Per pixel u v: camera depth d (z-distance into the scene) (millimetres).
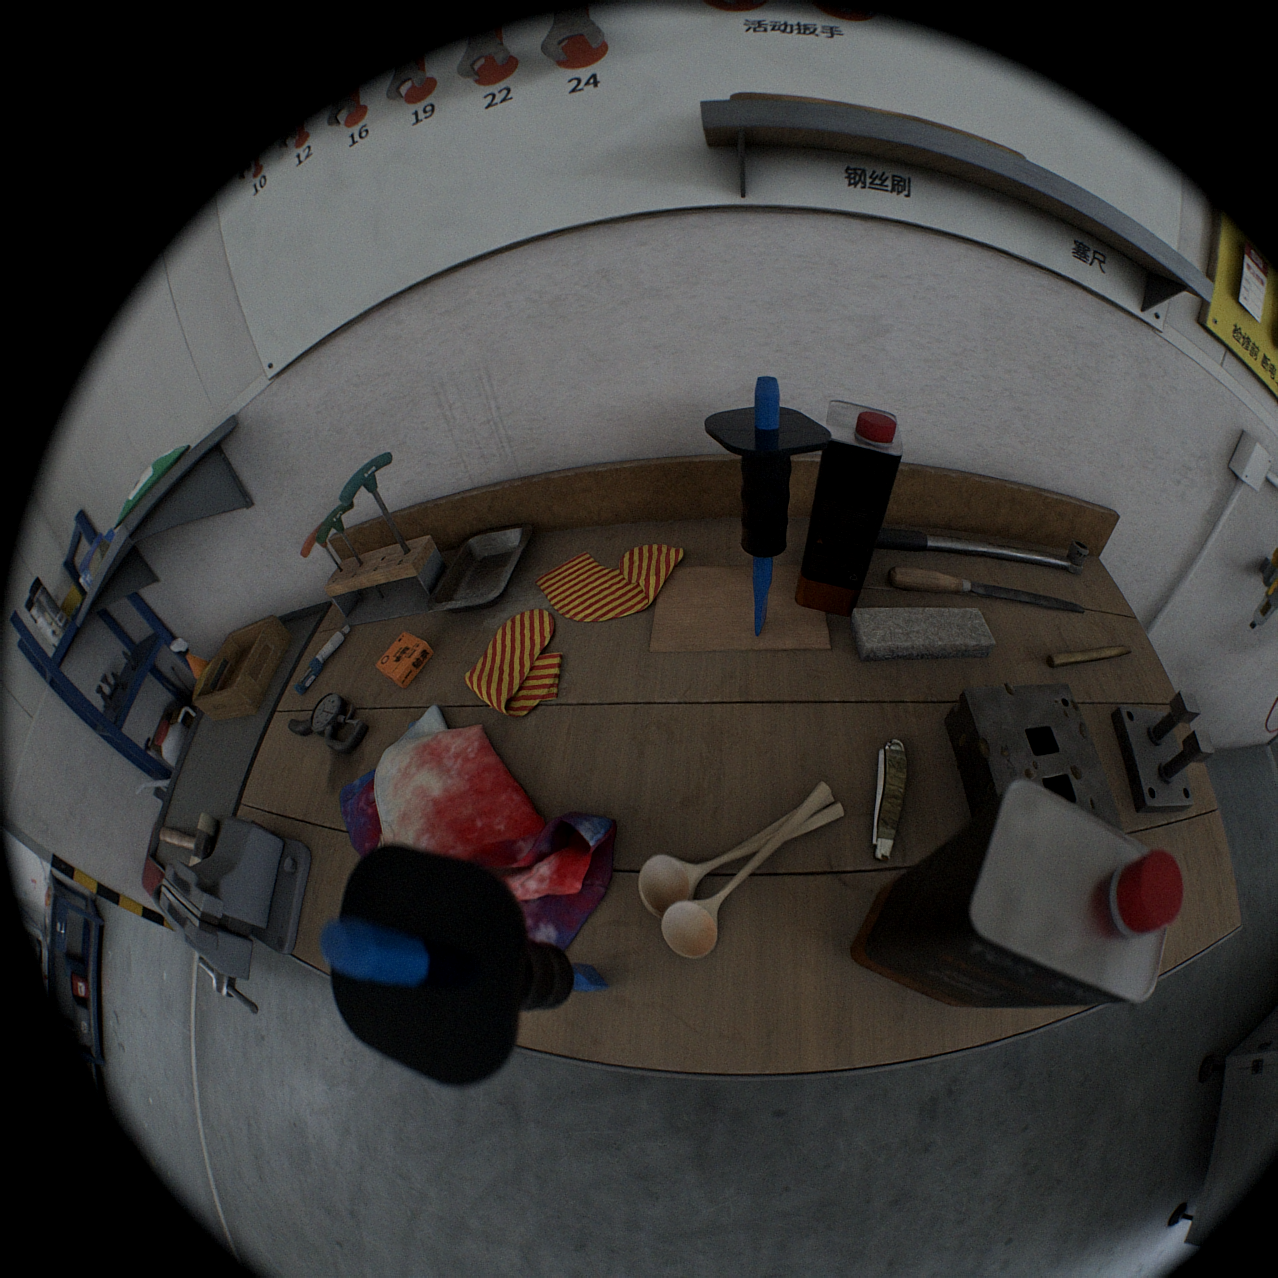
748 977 286
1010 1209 479
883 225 230
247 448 354
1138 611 619
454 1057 92
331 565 609
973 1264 381
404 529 545
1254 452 213
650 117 126
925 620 417
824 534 378
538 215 216
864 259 271
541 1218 596
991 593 456
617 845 345
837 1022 262
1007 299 264
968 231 199
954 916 140
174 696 934
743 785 366
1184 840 280
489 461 494
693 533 548
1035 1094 688
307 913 305
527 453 491
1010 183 110
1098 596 469
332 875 329
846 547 383
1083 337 263
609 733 399
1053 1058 735
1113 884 120
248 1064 667
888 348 359
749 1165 713
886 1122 741
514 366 384
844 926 300
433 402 403
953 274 260
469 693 436
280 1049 753
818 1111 784
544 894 308
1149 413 303
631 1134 771
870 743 378
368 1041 91
